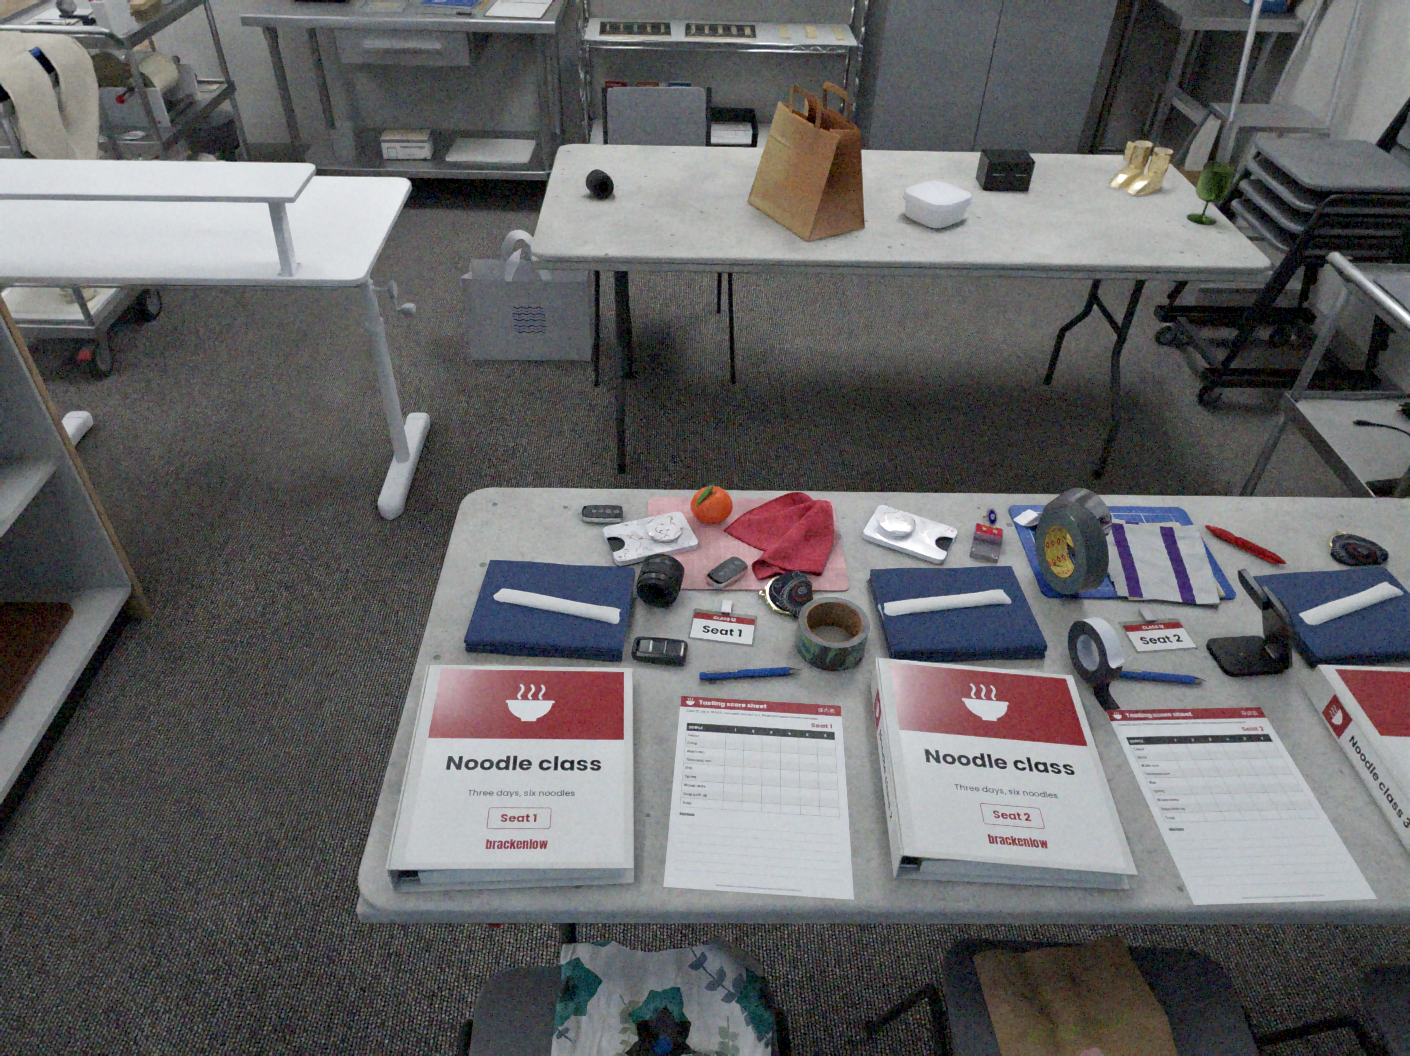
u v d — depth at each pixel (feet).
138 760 6.894
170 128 11.689
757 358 11.277
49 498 7.067
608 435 10.040
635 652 4.480
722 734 4.189
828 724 4.244
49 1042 5.461
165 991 5.688
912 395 10.759
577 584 4.755
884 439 10.107
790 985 5.804
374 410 10.280
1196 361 11.471
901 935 6.055
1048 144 13.844
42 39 9.732
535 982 4.316
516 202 14.520
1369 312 11.004
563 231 8.036
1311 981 5.899
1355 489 6.925
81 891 6.142
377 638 7.829
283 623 7.928
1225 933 6.117
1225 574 5.047
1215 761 4.145
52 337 10.248
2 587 7.609
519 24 12.343
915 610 4.659
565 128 15.147
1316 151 9.902
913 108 13.504
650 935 6.016
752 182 8.944
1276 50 12.773
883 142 13.799
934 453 9.940
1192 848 3.826
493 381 10.766
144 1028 5.530
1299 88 12.291
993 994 4.274
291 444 9.787
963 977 4.380
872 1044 5.561
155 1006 5.622
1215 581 4.946
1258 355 11.614
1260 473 8.160
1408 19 10.465
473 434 9.994
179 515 8.917
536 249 7.766
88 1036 5.490
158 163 6.968
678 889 3.644
